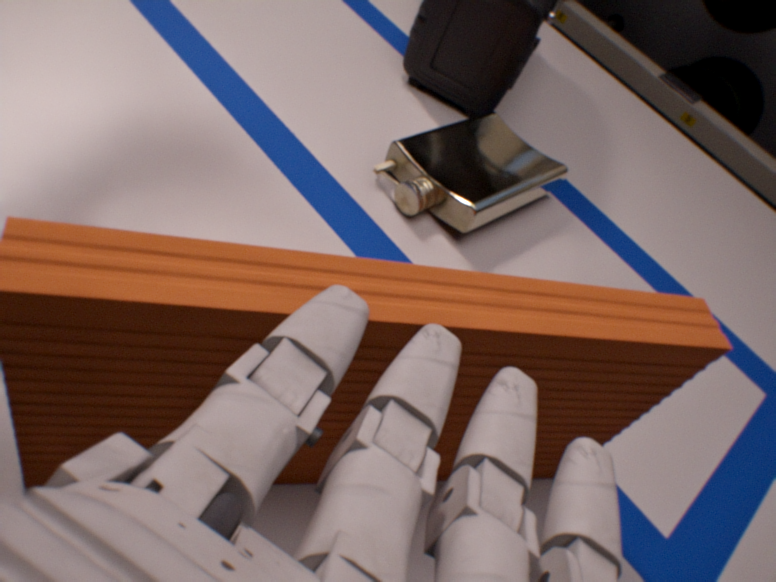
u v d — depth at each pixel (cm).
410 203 45.4
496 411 12.3
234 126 45.8
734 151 95.5
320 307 10.9
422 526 31.8
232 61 50.7
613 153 64.0
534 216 52.1
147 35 49.0
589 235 53.2
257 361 9.1
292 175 44.7
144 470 6.3
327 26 59.6
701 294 53.7
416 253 44.2
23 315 17.9
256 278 20.2
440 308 22.3
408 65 56.9
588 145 63.2
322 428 26.6
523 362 24.9
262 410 8.1
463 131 51.5
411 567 30.2
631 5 151.6
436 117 56.3
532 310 23.9
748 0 105.1
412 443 10.1
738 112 112.2
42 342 18.9
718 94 113.5
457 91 56.7
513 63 53.6
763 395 48.1
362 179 47.2
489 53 53.8
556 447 32.5
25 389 20.8
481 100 56.5
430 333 12.7
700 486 40.0
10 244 17.9
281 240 40.5
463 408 27.1
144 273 18.9
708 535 37.7
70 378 20.7
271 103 49.1
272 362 9.3
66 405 21.9
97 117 41.5
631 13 152.3
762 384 48.9
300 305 20.1
